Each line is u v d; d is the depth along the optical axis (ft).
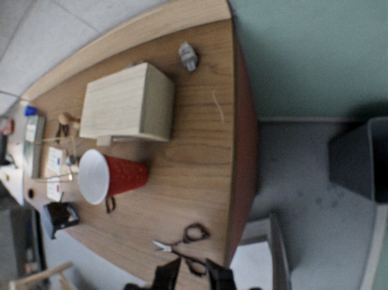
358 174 1.672
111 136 0.812
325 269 2.615
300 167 3.121
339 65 1.185
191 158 0.916
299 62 1.302
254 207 3.440
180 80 0.990
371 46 0.838
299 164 3.135
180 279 0.877
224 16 0.873
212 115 0.887
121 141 1.150
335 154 2.495
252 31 1.035
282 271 1.234
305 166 3.079
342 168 2.195
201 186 0.879
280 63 1.381
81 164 0.785
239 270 2.656
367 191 1.436
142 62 1.076
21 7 0.668
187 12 0.861
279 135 3.357
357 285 2.242
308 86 1.717
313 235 2.845
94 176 0.852
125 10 0.879
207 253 0.829
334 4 0.640
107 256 1.150
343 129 2.782
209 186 0.861
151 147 1.033
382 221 2.092
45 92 2.025
